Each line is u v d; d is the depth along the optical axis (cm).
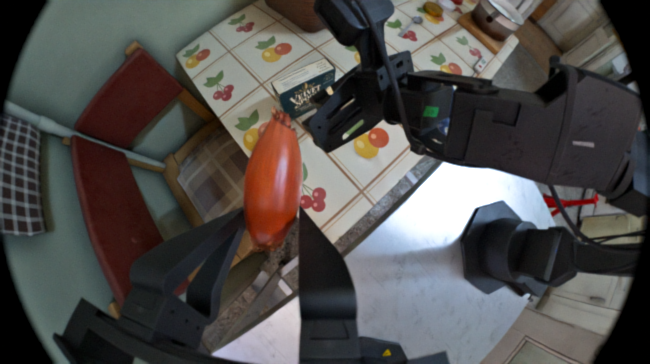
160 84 39.3
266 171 9.7
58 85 18.2
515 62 132.4
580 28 93.4
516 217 32.2
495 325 28.5
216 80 37.3
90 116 27.8
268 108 35.9
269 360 28.1
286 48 38.8
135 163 49.8
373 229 33.8
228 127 35.1
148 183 53.9
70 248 17.8
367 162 33.9
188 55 39.1
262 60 38.2
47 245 13.0
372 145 34.5
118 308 19.0
